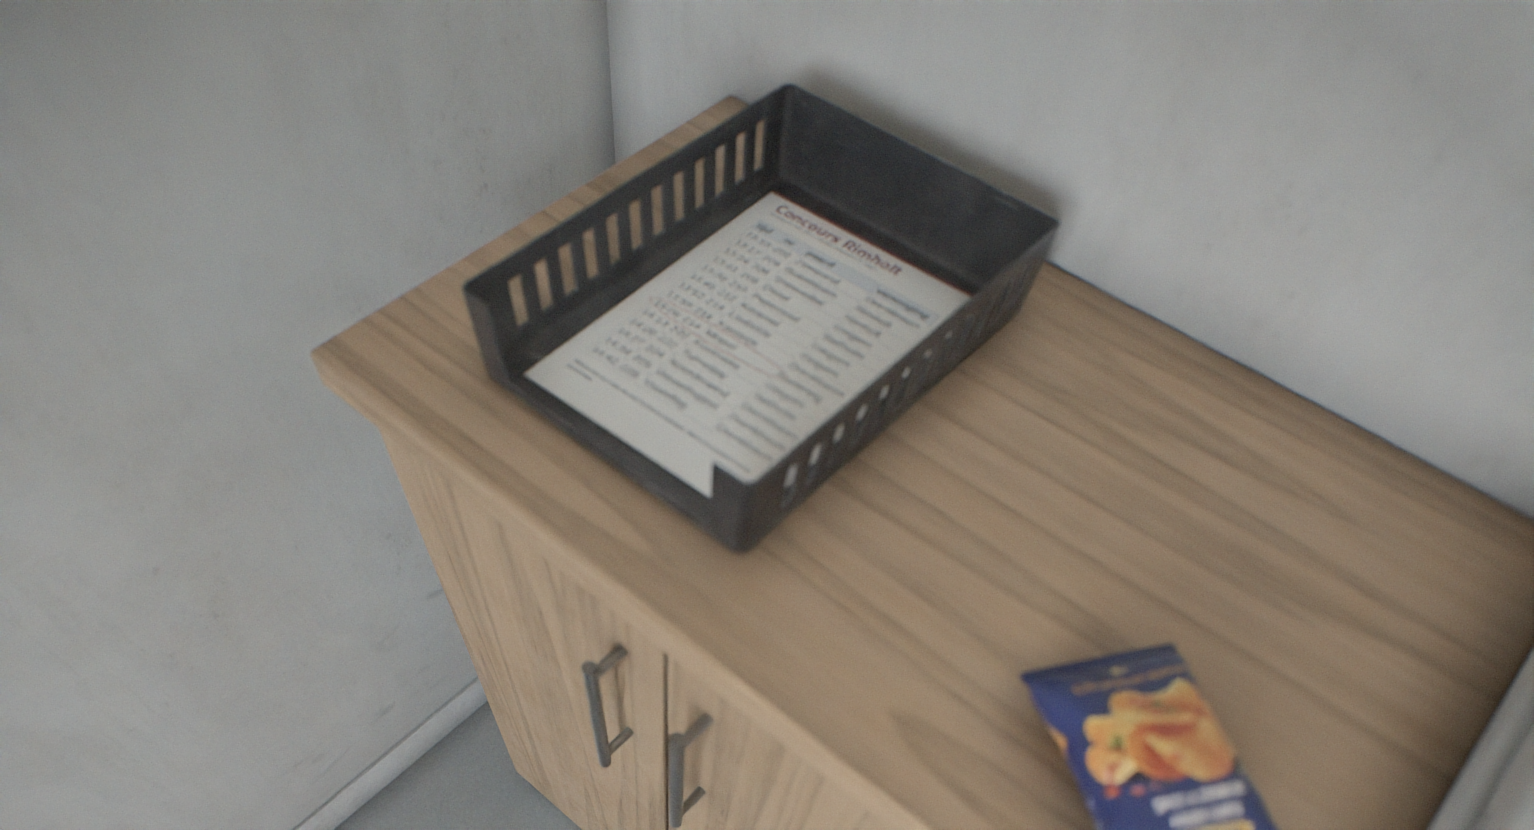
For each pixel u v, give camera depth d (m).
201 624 0.855
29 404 0.615
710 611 0.502
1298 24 0.467
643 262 0.622
